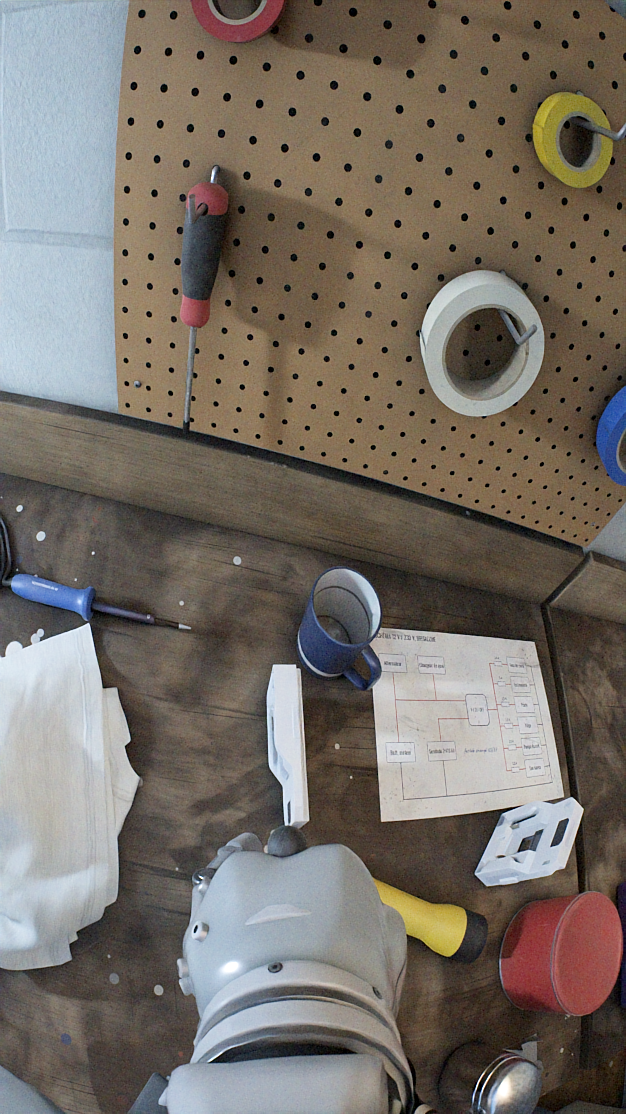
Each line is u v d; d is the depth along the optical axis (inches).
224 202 11.27
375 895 5.17
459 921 14.55
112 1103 9.20
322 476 20.55
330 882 4.95
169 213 12.34
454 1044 13.01
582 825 19.72
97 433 19.26
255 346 15.85
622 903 16.92
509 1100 8.99
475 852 17.95
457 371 15.91
